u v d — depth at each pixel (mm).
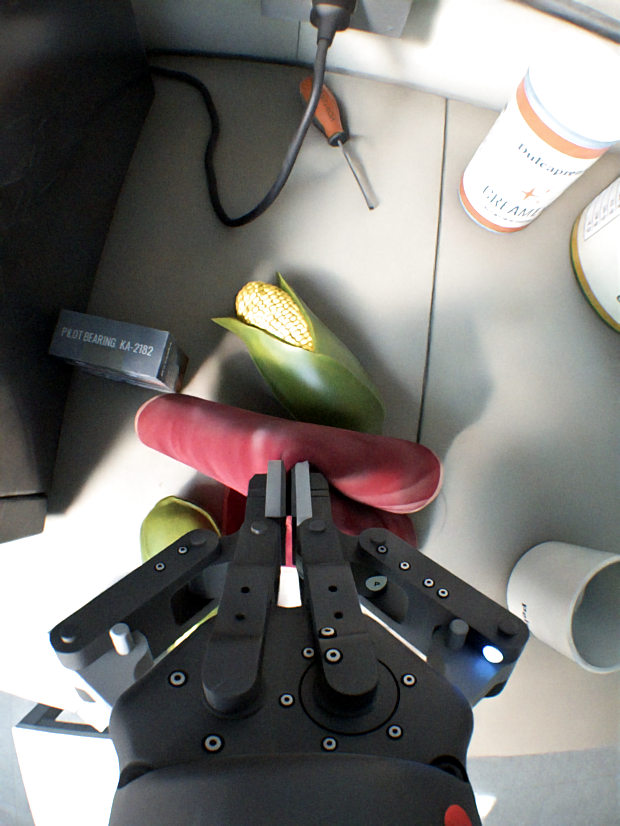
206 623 120
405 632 140
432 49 363
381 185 396
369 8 282
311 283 381
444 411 379
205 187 383
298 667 108
